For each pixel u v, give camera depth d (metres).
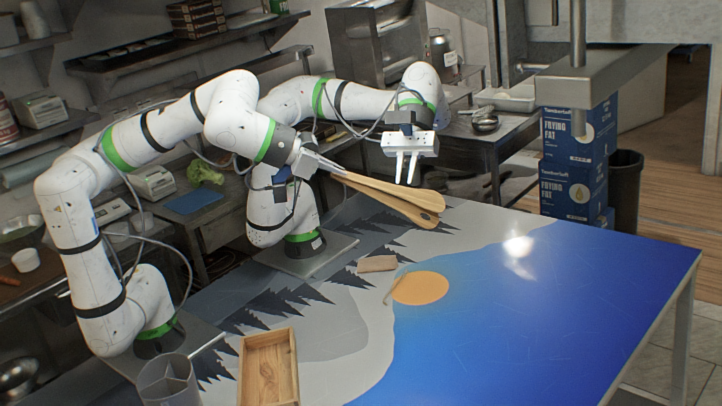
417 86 1.602
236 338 1.853
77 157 1.495
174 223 2.705
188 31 2.965
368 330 1.787
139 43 2.960
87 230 1.477
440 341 1.694
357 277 2.051
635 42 0.433
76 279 1.509
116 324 1.573
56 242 1.472
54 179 1.407
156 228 2.604
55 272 2.360
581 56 0.413
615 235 2.035
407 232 2.273
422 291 1.920
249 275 2.174
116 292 1.566
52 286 2.298
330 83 1.865
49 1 2.704
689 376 2.608
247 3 3.448
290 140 1.395
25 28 2.476
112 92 2.979
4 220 2.729
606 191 3.279
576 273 1.879
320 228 2.227
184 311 2.007
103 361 1.856
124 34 2.971
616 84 0.423
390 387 1.565
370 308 1.883
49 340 2.972
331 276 2.082
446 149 3.122
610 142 3.083
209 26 2.982
